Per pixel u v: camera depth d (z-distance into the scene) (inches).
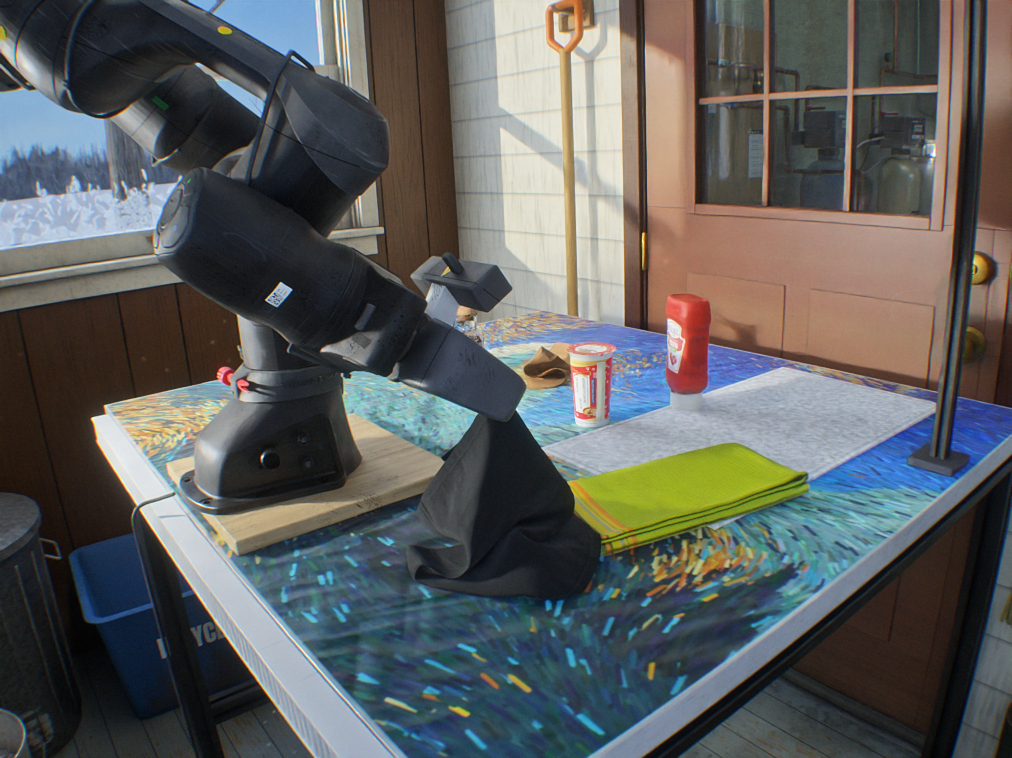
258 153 22.30
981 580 42.95
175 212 19.67
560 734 19.67
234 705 58.56
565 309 84.69
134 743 64.45
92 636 78.15
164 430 44.66
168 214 20.21
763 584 26.17
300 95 21.53
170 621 53.88
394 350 20.70
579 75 74.99
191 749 64.04
